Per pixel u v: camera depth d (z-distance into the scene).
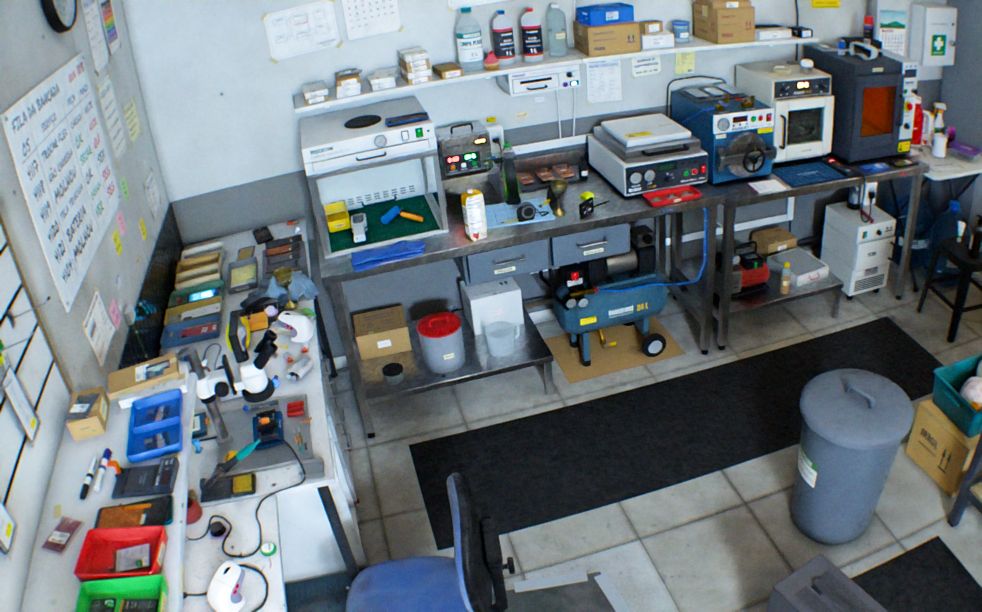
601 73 3.427
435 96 3.277
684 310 4.005
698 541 2.684
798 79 3.292
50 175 1.712
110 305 2.091
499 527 2.843
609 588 2.547
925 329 3.636
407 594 2.060
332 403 2.939
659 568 2.600
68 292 1.737
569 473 3.059
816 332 3.719
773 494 2.833
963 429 2.572
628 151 3.144
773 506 2.780
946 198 4.221
